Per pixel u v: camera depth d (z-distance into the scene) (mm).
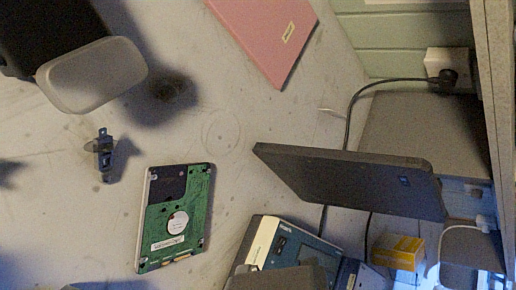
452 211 1603
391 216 1007
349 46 728
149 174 345
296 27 546
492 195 1323
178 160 382
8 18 224
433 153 735
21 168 263
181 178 376
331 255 601
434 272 1538
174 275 384
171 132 373
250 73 474
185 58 384
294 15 540
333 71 674
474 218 1623
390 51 736
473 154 713
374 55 758
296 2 543
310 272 140
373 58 768
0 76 250
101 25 273
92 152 291
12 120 257
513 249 1025
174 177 368
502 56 353
